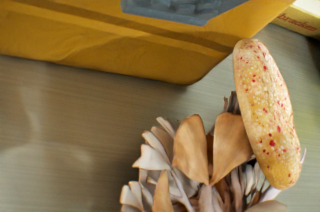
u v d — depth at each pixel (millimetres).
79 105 203
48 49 192
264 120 179
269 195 222
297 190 274
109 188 191
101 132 203
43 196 169
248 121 179
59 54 197
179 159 175
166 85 247
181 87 254
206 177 193
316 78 363
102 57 209
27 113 183
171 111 239
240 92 183
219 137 199
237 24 211
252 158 240
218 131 199
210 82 273
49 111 191
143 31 199
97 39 196
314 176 293
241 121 205
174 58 227
